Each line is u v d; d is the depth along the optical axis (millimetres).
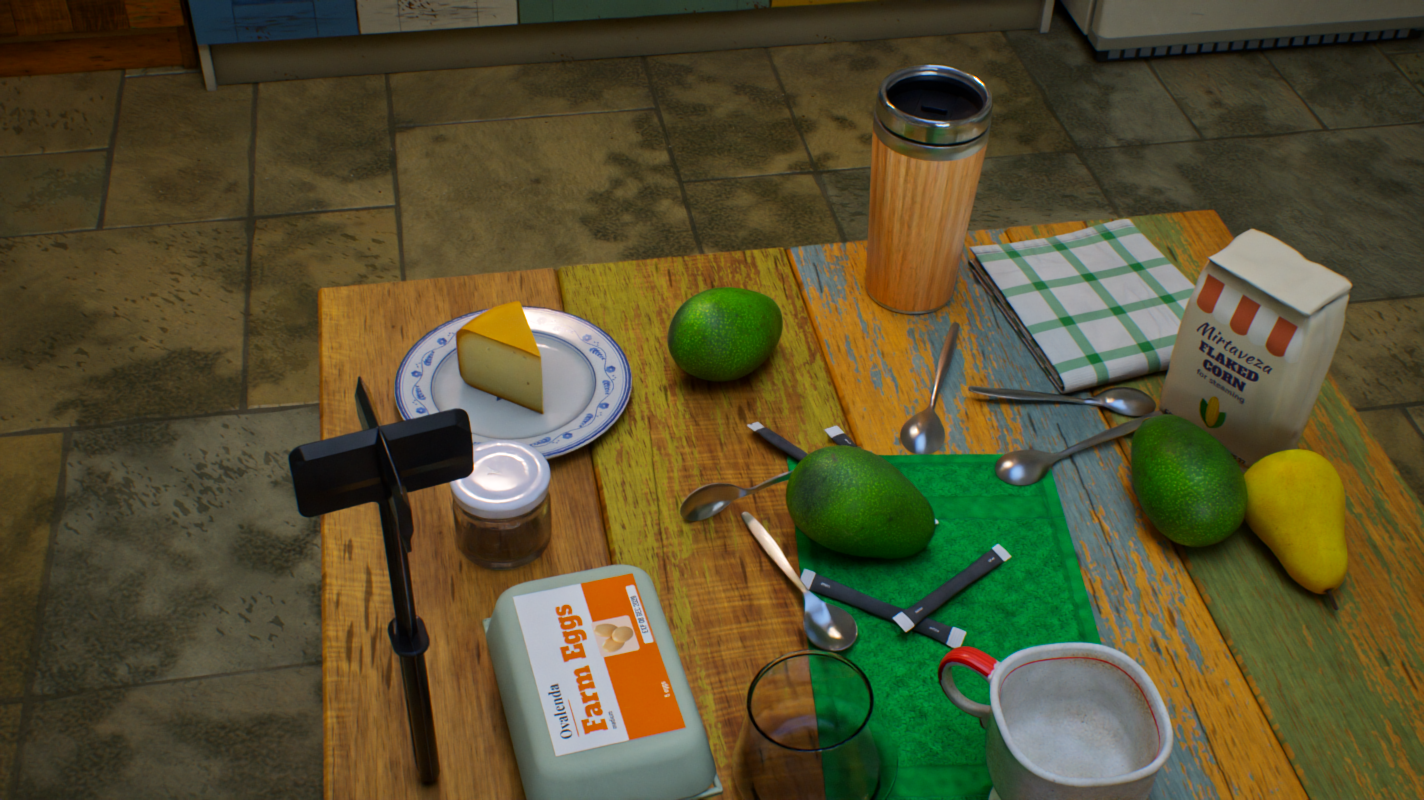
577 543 1090
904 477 1060
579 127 2883
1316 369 1099
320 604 2052
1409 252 2672
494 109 2920
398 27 2903
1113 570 1084
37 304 2478
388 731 973
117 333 2433
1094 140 2896
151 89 2939
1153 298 1273
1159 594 1070
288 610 2043
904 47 3121
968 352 1248
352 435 766
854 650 1022
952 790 947
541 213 2688
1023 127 2922
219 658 1984
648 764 882
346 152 2806
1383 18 3106
